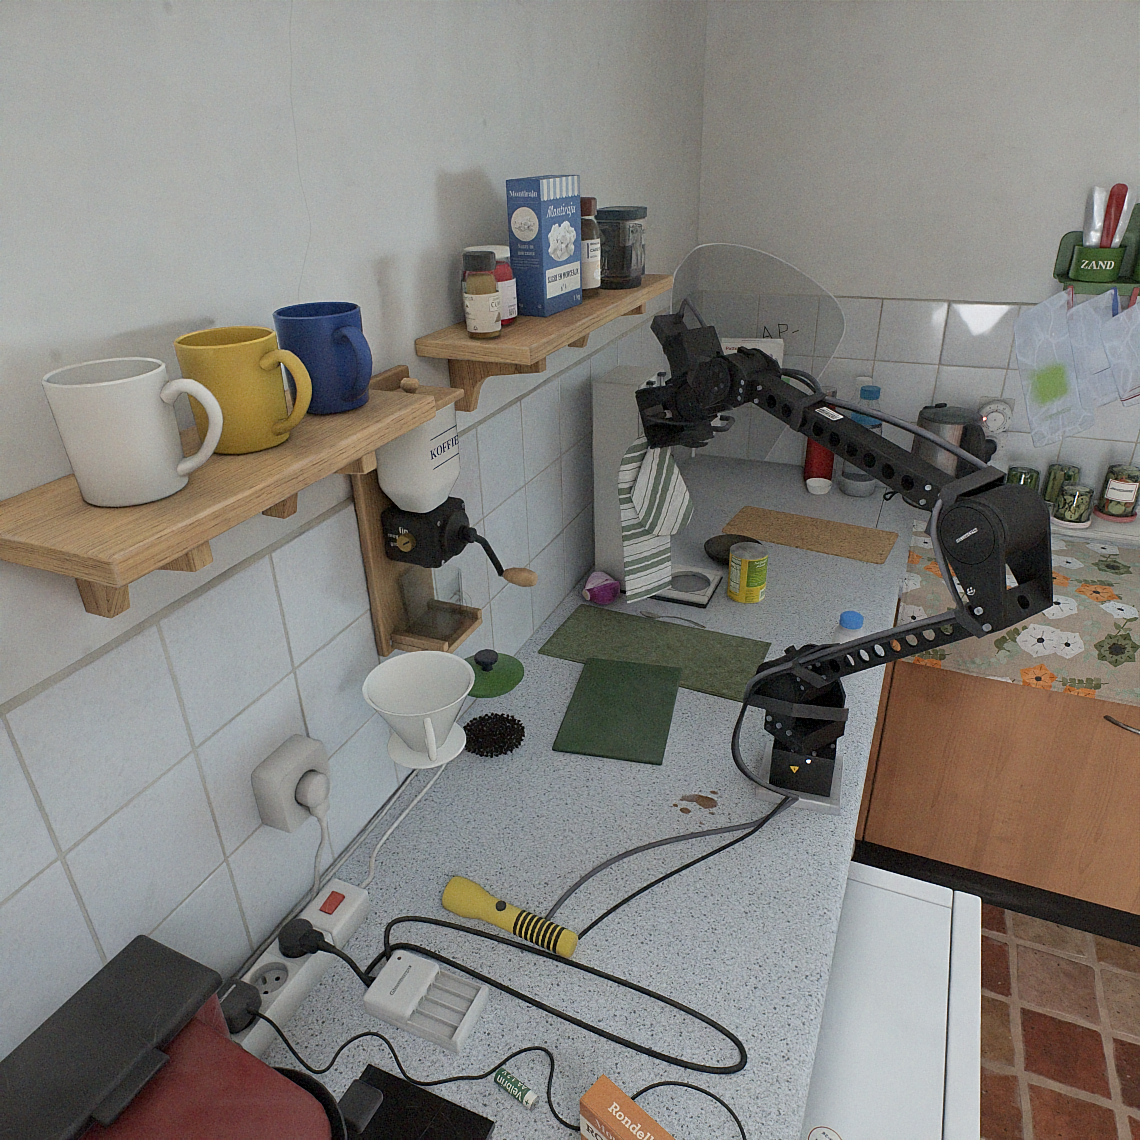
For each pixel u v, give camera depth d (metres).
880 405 2.210
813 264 2.138
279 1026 0.908
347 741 1.108
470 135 1.157
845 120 1.976
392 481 1.013
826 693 1.187
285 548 0.936
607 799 1.212
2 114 0.603
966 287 2.022
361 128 0.953
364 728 1.138
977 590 0.843
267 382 0.705
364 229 0.986
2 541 0.588
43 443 0.670
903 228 2.023
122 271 0.709
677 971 0.962
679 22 1.836
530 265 1.186
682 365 1.165
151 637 0.787
